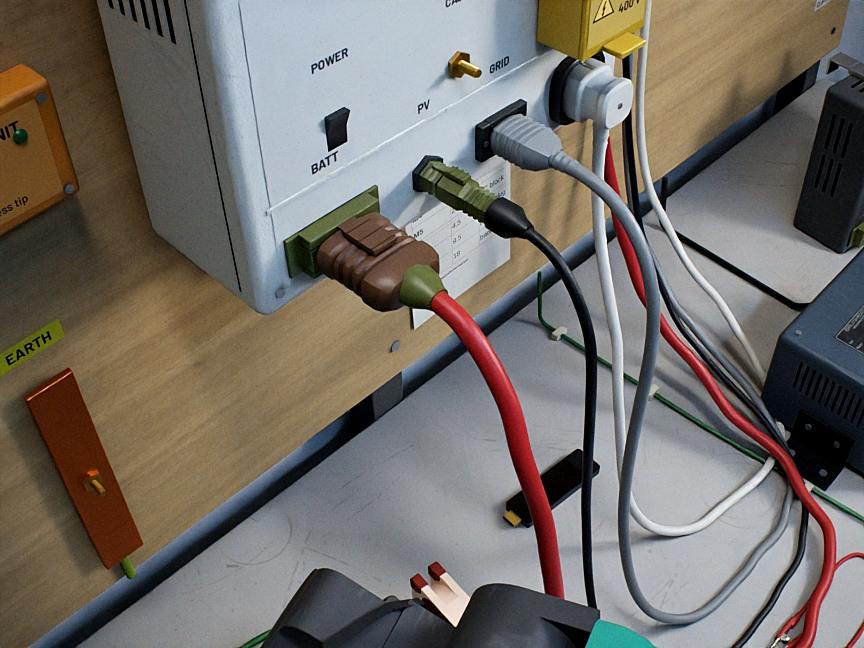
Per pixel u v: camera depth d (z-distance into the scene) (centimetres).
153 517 79.0
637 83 92.4
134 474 74.9
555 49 57.6
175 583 86.3
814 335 91.1
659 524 90.2
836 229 114.3
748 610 83.7
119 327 66.6
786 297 111.0
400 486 93.7
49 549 71.7
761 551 86.9
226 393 78.3
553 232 104.0
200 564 87.7
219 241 52.2
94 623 92.1
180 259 67.8
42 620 74.8
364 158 52.6
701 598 84.7
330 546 89.1
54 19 51.8
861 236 113.6
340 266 51.0
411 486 93.7
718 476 93.9
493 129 58.8
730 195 124.1
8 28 50.0
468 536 89.7
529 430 98.2
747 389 97.3
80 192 58.9
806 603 83.4
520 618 43.5
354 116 50.5
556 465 93.9
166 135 50.1
